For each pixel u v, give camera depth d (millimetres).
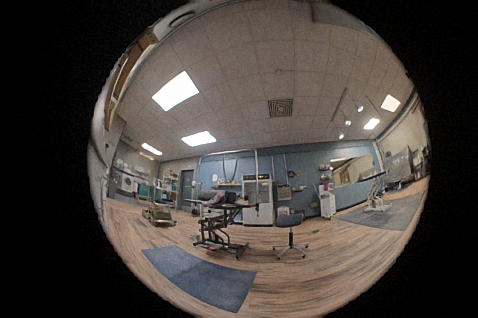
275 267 674
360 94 1384
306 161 3469
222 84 1551
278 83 1599
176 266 377
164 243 694
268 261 813
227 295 229
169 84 1190
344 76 1149
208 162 4202
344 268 309
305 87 1625
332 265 443
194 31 453
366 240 510
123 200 1171
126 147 2367
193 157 4493
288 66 1252
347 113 2084
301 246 1089
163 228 1163
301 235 1529
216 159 4177
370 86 1042
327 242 972
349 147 3282
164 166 4809
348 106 1849
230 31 637
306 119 2522
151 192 3614
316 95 1767
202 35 579
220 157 4174
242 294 266
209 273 471
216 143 3547
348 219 1538
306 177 3267
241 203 1093
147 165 3922
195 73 1203
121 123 1143
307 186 3151
